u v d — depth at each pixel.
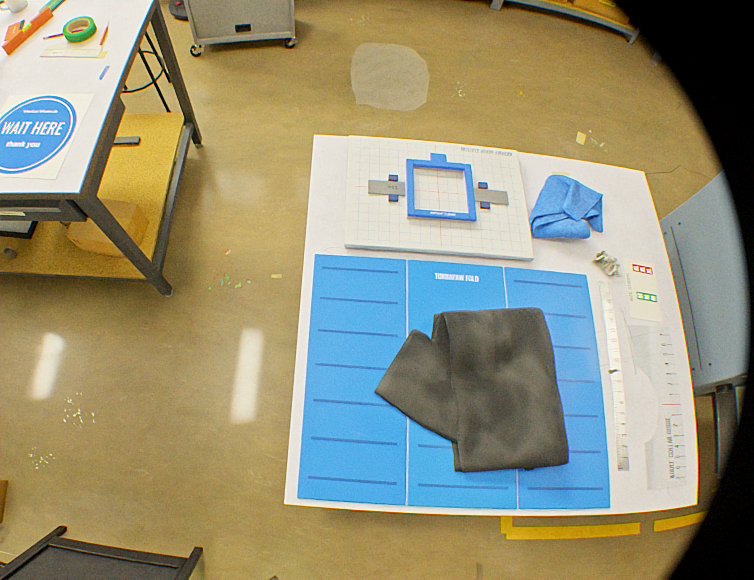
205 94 2.237
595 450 0.799
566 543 1.494
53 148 1.021
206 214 1.983
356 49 2.341
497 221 0.952
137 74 2.309
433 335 0.877
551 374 0.796
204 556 1.512
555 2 2.355
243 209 1.989
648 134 2.152
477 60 2.315
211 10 2.063
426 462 0.802
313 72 2.279
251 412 1.683
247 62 2.315
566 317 0.893
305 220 1.965
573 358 0.863
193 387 1.719
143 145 1.856
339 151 1.047
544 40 2.398
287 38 2.283
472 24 2.431
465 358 0.826
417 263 0.938
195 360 1.755
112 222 1.240
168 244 1.934
